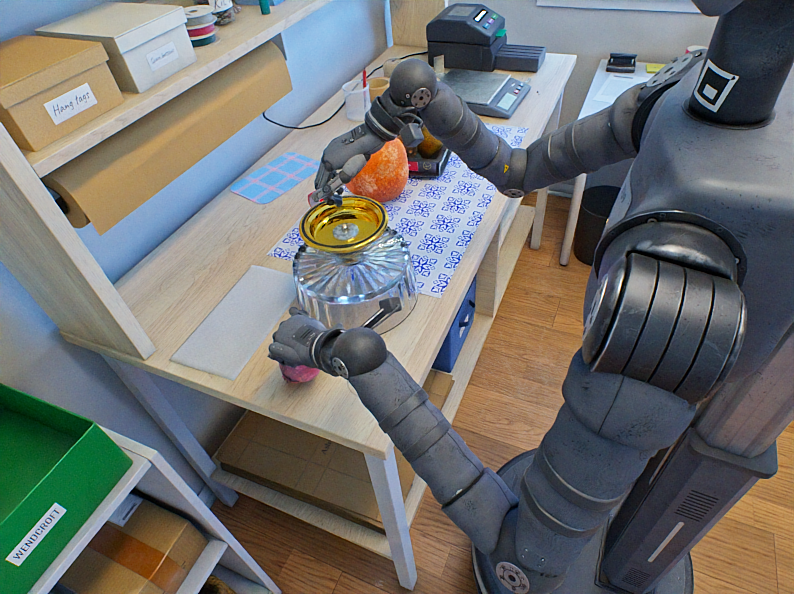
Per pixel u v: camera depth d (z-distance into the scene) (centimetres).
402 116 74.2
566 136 82.0
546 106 157.2
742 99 44.5
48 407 79.2
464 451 60.8
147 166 89.9
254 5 116.6
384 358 63.9
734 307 36.2
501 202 122.5
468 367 170.9
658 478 86.9
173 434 130.6
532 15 222.5
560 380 190.8
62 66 71.0
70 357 108.7
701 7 37.3
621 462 43.5
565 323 210.7
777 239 40.6
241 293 105.1
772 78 43.1
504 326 211.8
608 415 40.9
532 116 153.1
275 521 160.4
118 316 86.3
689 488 79.2
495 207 121.2
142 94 83.1
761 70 42.7
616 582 115.2
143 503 107.8
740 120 45.7
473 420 181.2
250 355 93.4
